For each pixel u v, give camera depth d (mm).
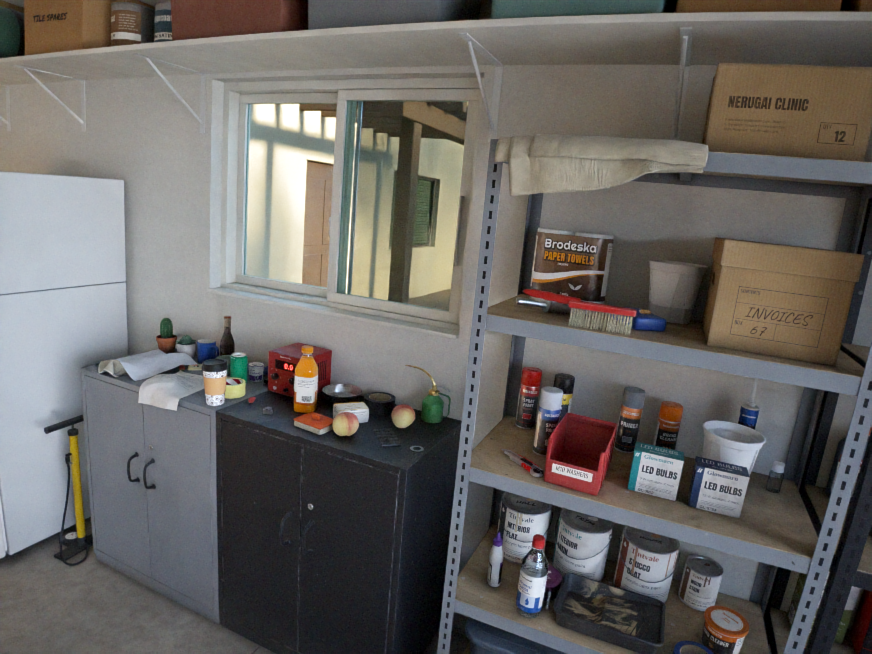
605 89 1635
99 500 2268
